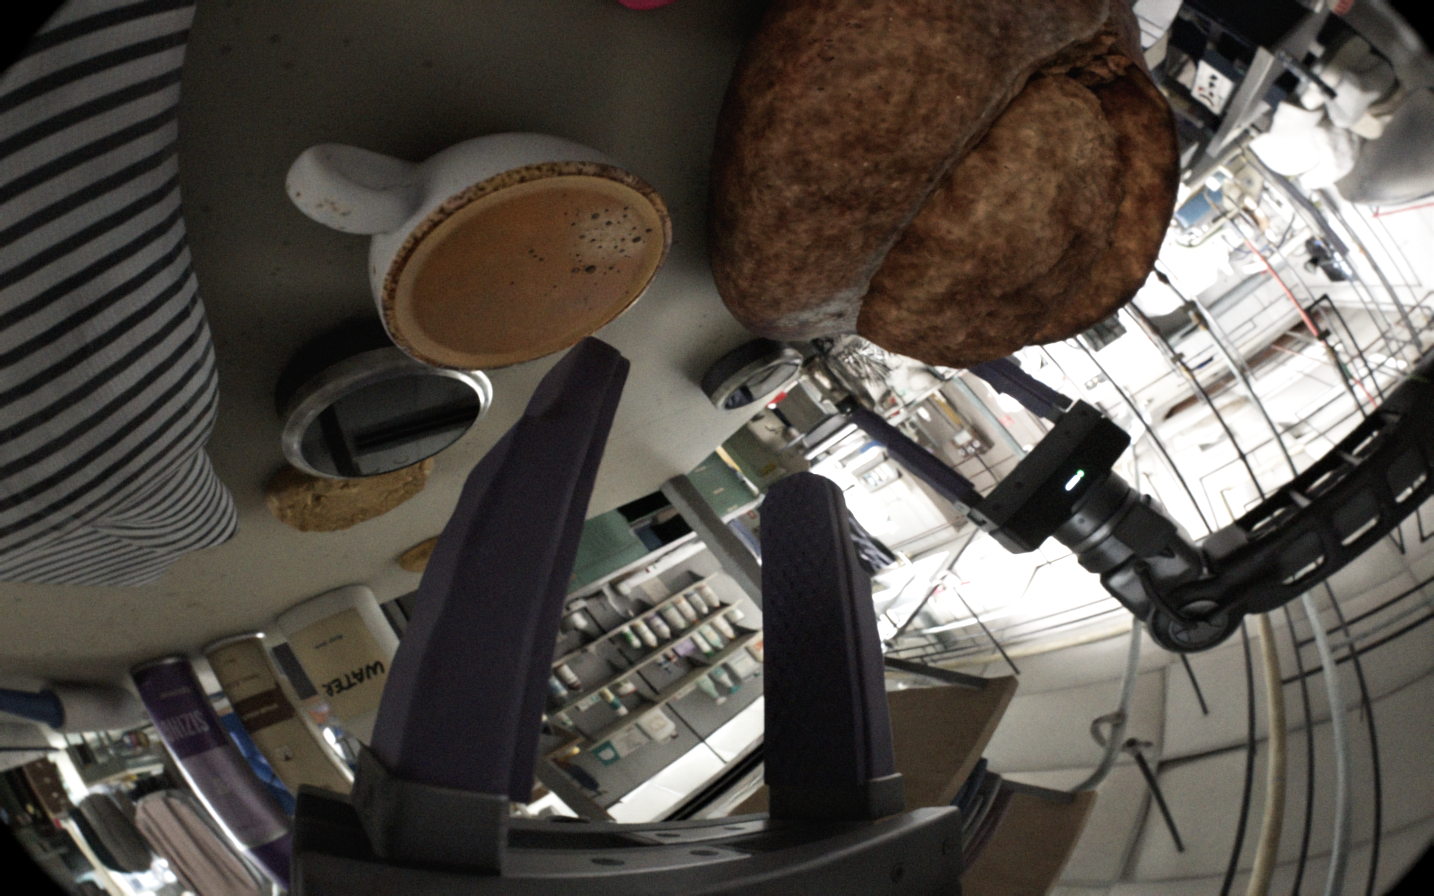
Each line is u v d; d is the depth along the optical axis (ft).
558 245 0.273
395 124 0.208
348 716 0.764
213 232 0.176
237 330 0.262
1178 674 4.017
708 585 11.225
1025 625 8.544
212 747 0.478
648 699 8.423
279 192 0.193
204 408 0.204
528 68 0.222
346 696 0.785
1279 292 9.468
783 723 0.292
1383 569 1.875
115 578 0.282
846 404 1.219
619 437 1.152
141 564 0.318
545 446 0.221
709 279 0.679
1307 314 2.090
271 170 0.173
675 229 0.519
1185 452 9.974
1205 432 9.780
